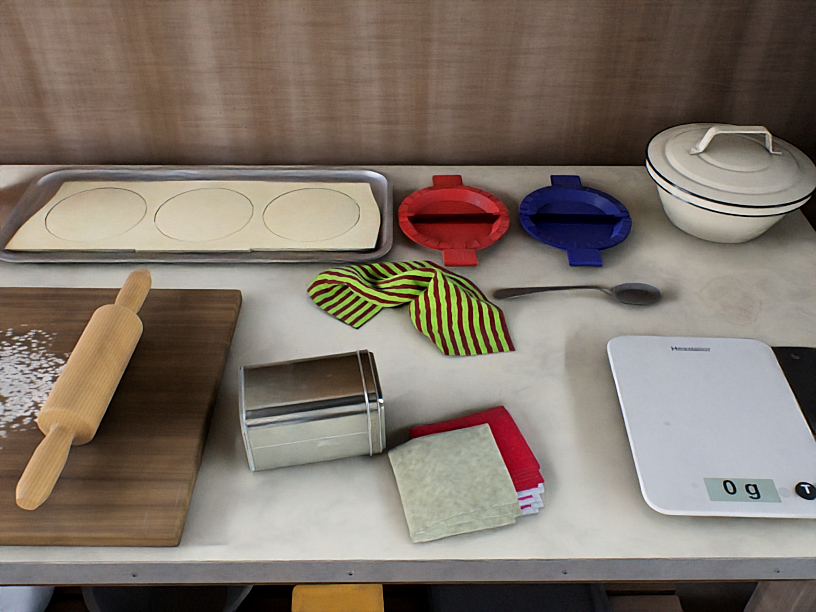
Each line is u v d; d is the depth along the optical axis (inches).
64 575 25.89
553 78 42.38
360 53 41.37
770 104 43.51
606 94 43.01
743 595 59.97
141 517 25.99
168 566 25.63
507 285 36.58
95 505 26.33
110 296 34.59
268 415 26.57
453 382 31.80
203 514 26.93
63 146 44.58
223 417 30.27
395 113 43.56
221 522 26.70
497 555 25.84
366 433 27.71
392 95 42.88
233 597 50.09
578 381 31.91
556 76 42.31
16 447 28.16
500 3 39.81
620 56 41.65
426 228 39.74
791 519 27.01
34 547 25.90
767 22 40.60
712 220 37.62
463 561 25.68
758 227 37.75
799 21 40.59
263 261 37.07
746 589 60.35
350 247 38.19
